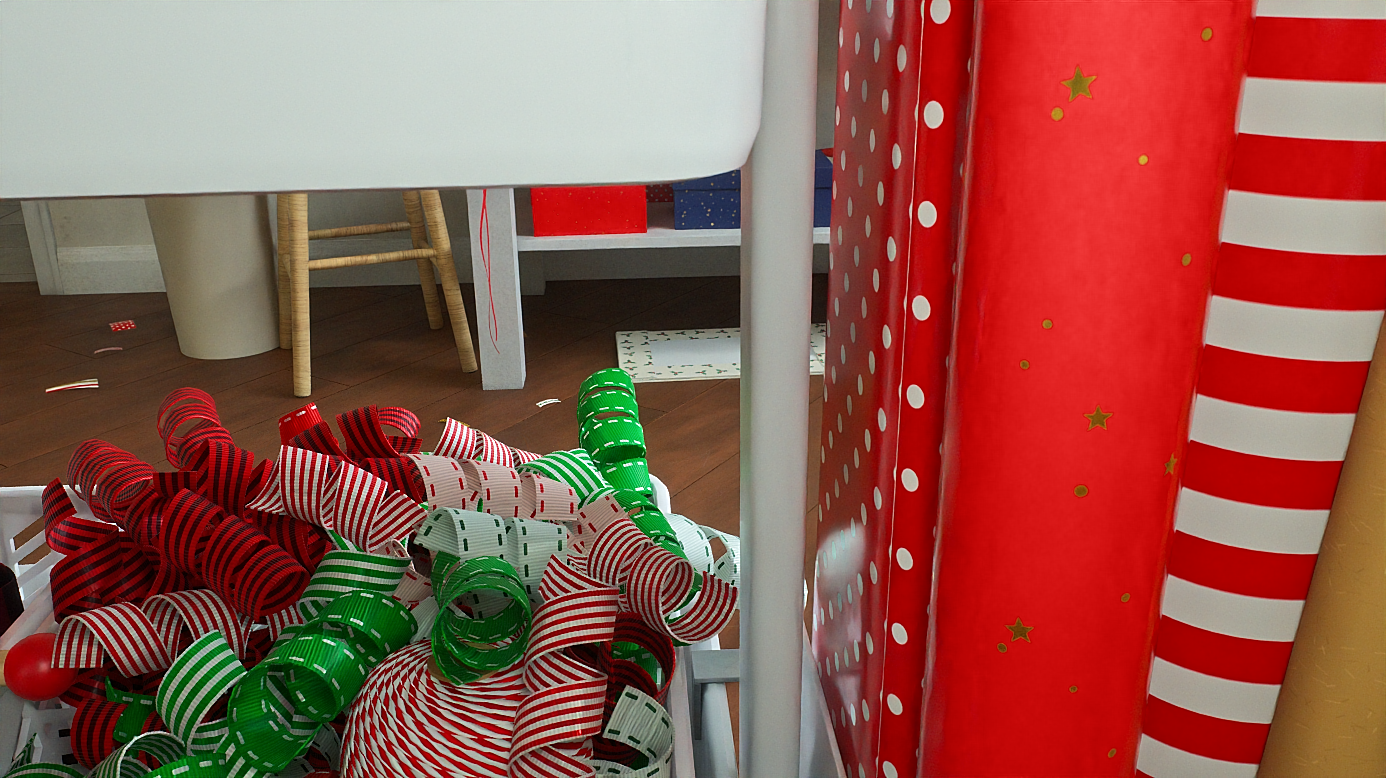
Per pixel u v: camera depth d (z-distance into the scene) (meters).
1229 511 0.237
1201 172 0.167
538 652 0.258
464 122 0.131
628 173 0.135
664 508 0.398
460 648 0.277
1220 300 0.227
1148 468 0.184
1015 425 0.184
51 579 0.329
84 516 0.421
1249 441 0.231
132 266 2.645
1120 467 0.182
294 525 0.323
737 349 2.210
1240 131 0.216
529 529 0.303
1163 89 0.161
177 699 0.268
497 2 0.126
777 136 0.248
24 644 0.299
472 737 0.258
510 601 0.315
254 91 0.128
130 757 0.304
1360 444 0.214
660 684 0.325
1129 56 0.160
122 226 2.624
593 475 0.377
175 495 0.334
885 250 0.241
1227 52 0.162
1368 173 0.208
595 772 0.254
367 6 0.125
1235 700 0.250
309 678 0.288
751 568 0.290
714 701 0.360
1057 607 0.191
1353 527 0.215
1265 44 0.209
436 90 0.129
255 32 0.125
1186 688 0.255
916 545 0.247
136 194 0.134
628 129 0.132
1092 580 0.189
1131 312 0.173
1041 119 0.167
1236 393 0.230
